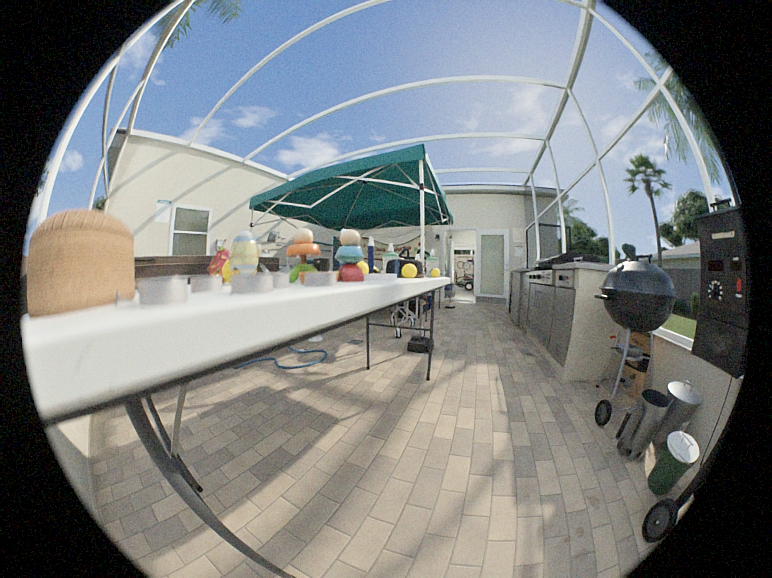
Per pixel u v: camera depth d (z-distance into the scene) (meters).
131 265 0.120
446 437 0.851
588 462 0.434
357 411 1.080
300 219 4.247
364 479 0.613
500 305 5.191
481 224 5.275
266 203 3.328
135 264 0.676
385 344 2.271
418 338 2.170
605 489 0.253
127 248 0.107
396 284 0.447
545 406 0.945
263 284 0.191
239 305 0.135
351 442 0.826
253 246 0.354
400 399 1.214
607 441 0.479
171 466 0.092
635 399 0.627
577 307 1.114
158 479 0.257
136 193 1.407
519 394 1.137
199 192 2.612
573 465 0.463
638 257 0.627
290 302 0.184
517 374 1.418
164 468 0.081
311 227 5.811
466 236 8.013
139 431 0.073
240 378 1.278
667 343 0.475
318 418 0.986
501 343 2.191
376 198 4.327
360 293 0.306
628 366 0.786
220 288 0.227
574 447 0.558
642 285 0.499
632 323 0.585
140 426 0.075
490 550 0.251
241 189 3.499
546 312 1.719
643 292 0.484
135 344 0.058
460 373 1.539
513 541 0.256
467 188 5.052
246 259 0.341
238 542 0.112
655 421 0.243
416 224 4.978
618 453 0.370
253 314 0.146
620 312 0.650
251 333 0.144
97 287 0.061
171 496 0.231
